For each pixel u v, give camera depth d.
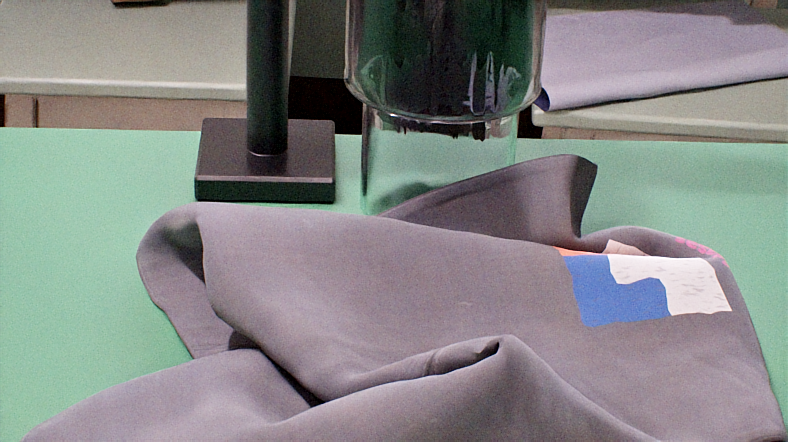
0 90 1.637
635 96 1.645
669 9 1.868
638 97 1.649
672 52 1.756
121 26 1.758
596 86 1.628
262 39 0.698
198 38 1.739
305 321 0.568
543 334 0.592
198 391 0.543
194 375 0.553
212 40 1.736
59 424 0.533
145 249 0.651
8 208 0.697
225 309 0.585
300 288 0.592
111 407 0.541
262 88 0.708
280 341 0.562
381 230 0.621
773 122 1.621
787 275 0.677
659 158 0.766
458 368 0.511
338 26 2.434
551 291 0.606
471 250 0.614
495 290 0.604
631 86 1.640
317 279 0.600
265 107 0.713
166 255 0.649
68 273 0.653
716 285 0.618
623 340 0.598
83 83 1.637
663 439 0.555
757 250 0.694
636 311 0.606
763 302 0.658
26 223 0.687
